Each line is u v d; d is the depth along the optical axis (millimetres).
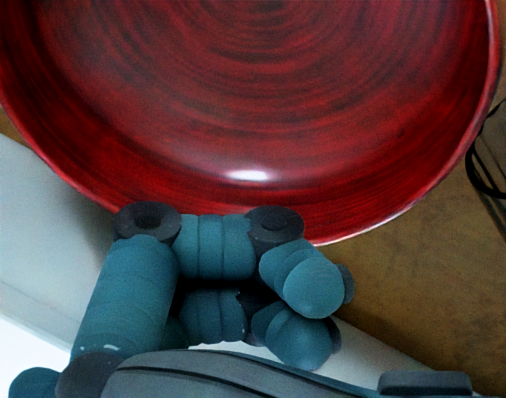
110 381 194
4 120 420
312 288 223
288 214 237
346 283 226
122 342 204
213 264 231
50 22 365
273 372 184
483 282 431
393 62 362
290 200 379
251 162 386
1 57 345
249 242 231
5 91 343
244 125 385
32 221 387
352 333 433
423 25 352
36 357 366
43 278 374
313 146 382
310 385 182
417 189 341
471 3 338
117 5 367
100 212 406
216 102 382
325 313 225
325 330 232
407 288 438
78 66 374
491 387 463
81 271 383
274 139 385
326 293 223
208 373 185
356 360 424
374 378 422
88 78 377
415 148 362
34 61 364
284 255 228
